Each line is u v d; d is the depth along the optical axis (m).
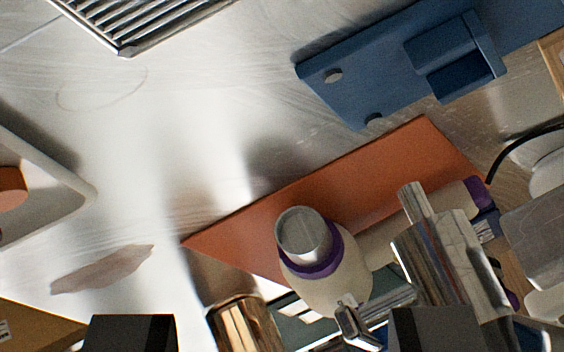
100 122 0.865
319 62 0.907
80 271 1.082
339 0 0.858
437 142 1.159
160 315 0.109
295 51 0.895
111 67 0.808
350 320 0.549
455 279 0.537
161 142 0.931
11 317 3.080
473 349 0.102
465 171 1.262
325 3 0.853
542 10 0.978
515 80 1.116
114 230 1.037
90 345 0.103
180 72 0.852
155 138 0.922
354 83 0.951
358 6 0.876
